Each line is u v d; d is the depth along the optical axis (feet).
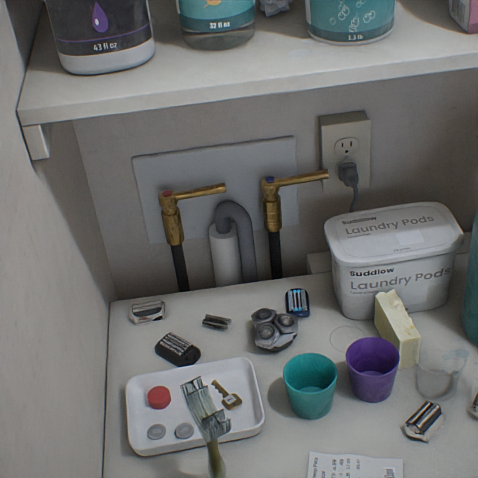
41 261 2.529
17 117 2.466
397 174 3.893
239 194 3.812
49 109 2.444
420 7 2.786
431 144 3.802
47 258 2.623
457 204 4.059
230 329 3.617
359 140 3.607
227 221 3.776
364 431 3.109
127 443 3.160
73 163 3.382
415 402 3.201
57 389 2.511
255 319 3.501
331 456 3.021
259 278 4.229
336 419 3.167
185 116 3.551
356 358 3.281
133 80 2.524
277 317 3.486
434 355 3.390
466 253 3.896
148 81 2.510
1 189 2.164
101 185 3.735
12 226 2.228
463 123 3.746
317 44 2.619
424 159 3.853
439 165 3.887
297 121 3.634
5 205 2.183
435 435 3.067
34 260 2.436
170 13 2.933
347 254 3.381
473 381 3.261
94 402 3.120
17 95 2.507
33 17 2.938
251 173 3.742
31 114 2.447
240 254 3.841
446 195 4.013
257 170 3.735
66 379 2.664
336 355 3.437
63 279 2.839
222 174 3.727
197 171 3.700
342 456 3.010
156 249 4.021
